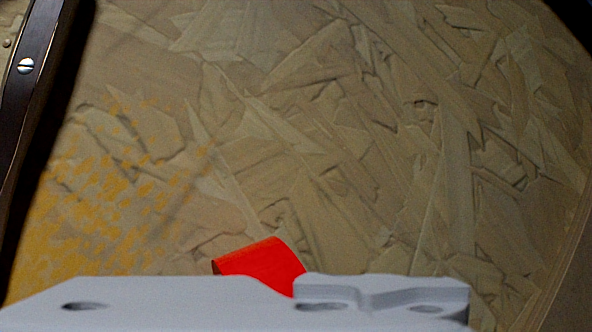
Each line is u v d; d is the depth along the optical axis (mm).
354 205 172
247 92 175
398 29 176
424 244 171
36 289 172
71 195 173
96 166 174
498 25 176
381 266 171
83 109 176
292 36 176
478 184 172
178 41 176
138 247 173
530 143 172
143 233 173
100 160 174
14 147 163
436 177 172
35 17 163
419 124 173
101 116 175
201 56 176
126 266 172
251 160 174
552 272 167
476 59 175
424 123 173
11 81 162
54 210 174
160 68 176
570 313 156
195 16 177
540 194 171
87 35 177
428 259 171
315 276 52
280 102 175
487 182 172
